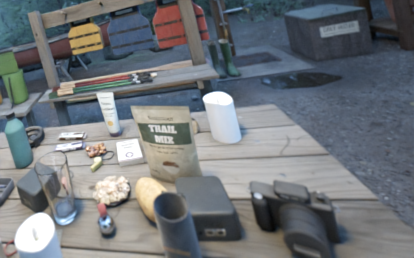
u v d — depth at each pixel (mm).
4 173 879
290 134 684
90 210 625
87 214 616
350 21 2394
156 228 533
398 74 1982
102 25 3697
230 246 461
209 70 1743
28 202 681
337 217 458
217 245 469
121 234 542
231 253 450
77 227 589
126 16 2160
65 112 2336
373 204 462
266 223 462
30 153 896
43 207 664
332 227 417
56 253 454
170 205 459
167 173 633
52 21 2312
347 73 2183
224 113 706
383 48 2407
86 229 577
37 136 1002
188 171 605
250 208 519
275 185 468
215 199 496
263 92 2262
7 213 693
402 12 2224
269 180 568
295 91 2140
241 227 488
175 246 406
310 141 642
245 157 652
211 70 1734
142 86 1805
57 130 1073
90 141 928
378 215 443
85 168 784
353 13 2378
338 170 545
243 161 640
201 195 514
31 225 492
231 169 626
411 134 1436
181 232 401
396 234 410
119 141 872
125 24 2169
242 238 468
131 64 4135
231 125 707
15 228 636
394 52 2302
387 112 1638
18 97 2436
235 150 683
